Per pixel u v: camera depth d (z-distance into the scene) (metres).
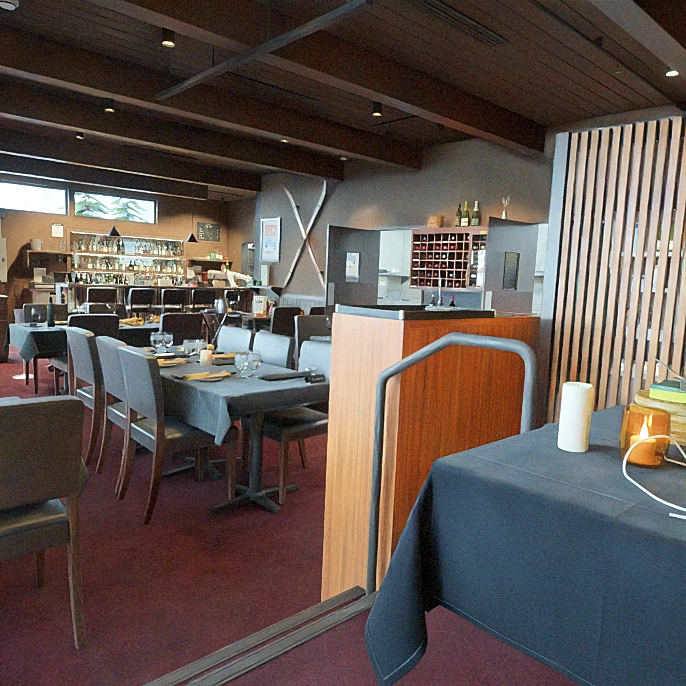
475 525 0.849
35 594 2.384
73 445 1.994
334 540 2.335
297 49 3.804
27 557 2.681
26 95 5.528
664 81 4.616
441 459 0.906
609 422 1.205
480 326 2.330
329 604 2.095
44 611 2.271
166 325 5.786
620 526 0.693
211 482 3.734
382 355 2.084
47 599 2.353
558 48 4.065
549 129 6.021
